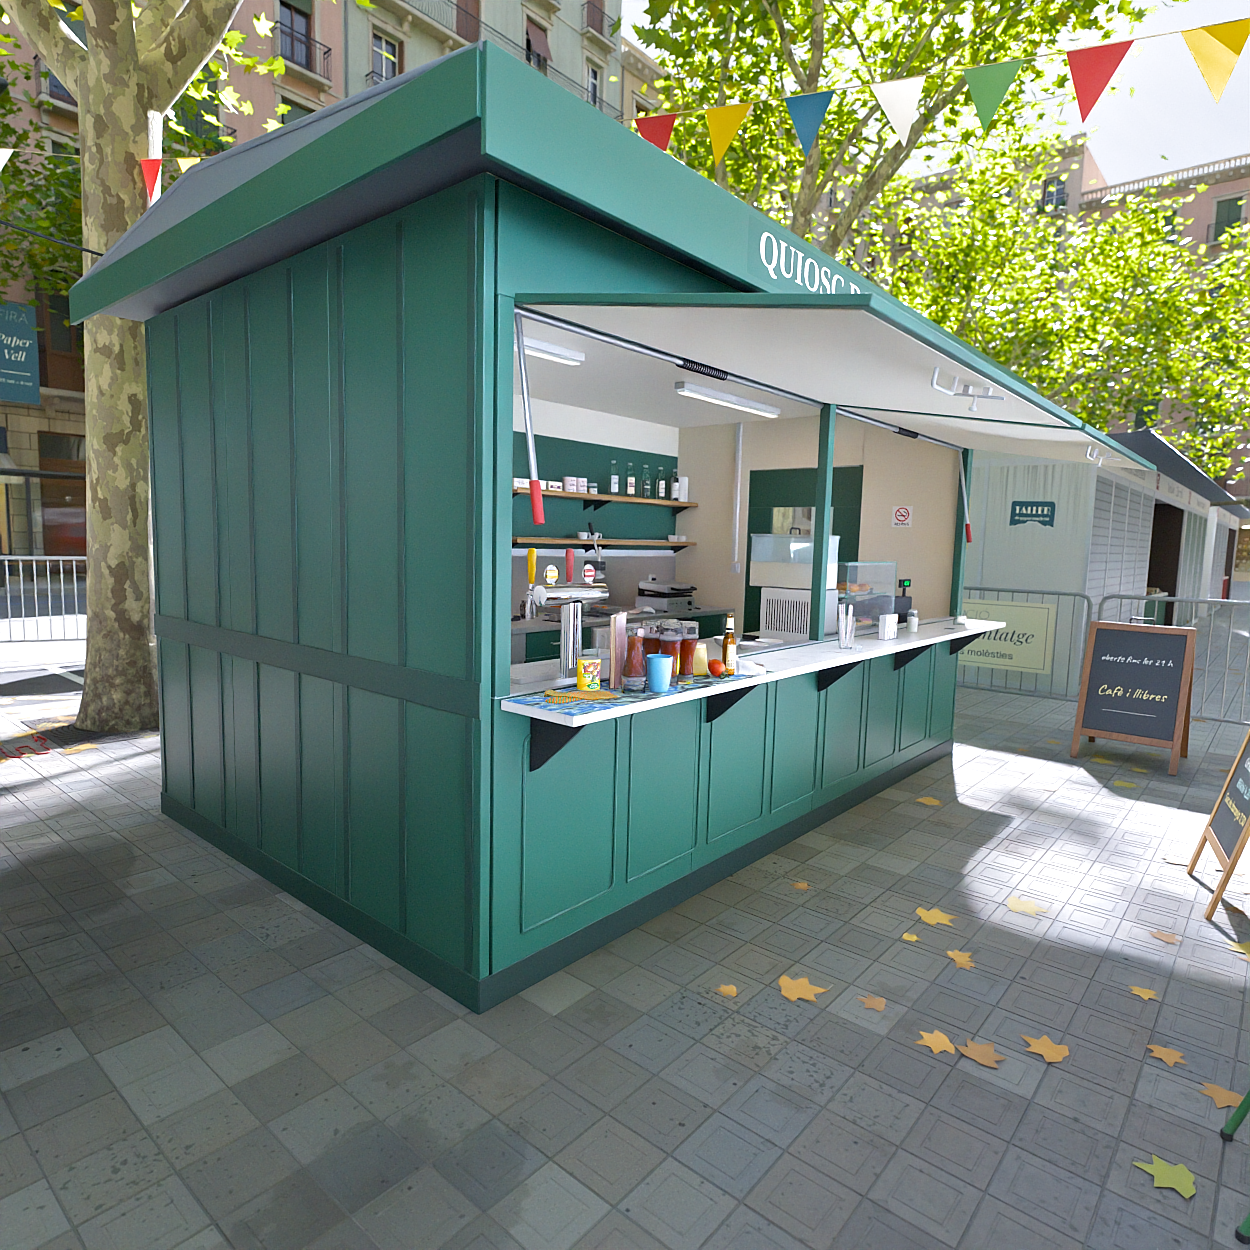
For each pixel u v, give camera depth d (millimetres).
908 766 5015
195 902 3102
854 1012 2480
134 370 5522
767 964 2750
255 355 3093
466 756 2371
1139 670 5470
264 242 2821
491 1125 1966
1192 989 2661
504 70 1803
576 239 2442
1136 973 2757
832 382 2930
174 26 5434
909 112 3320
